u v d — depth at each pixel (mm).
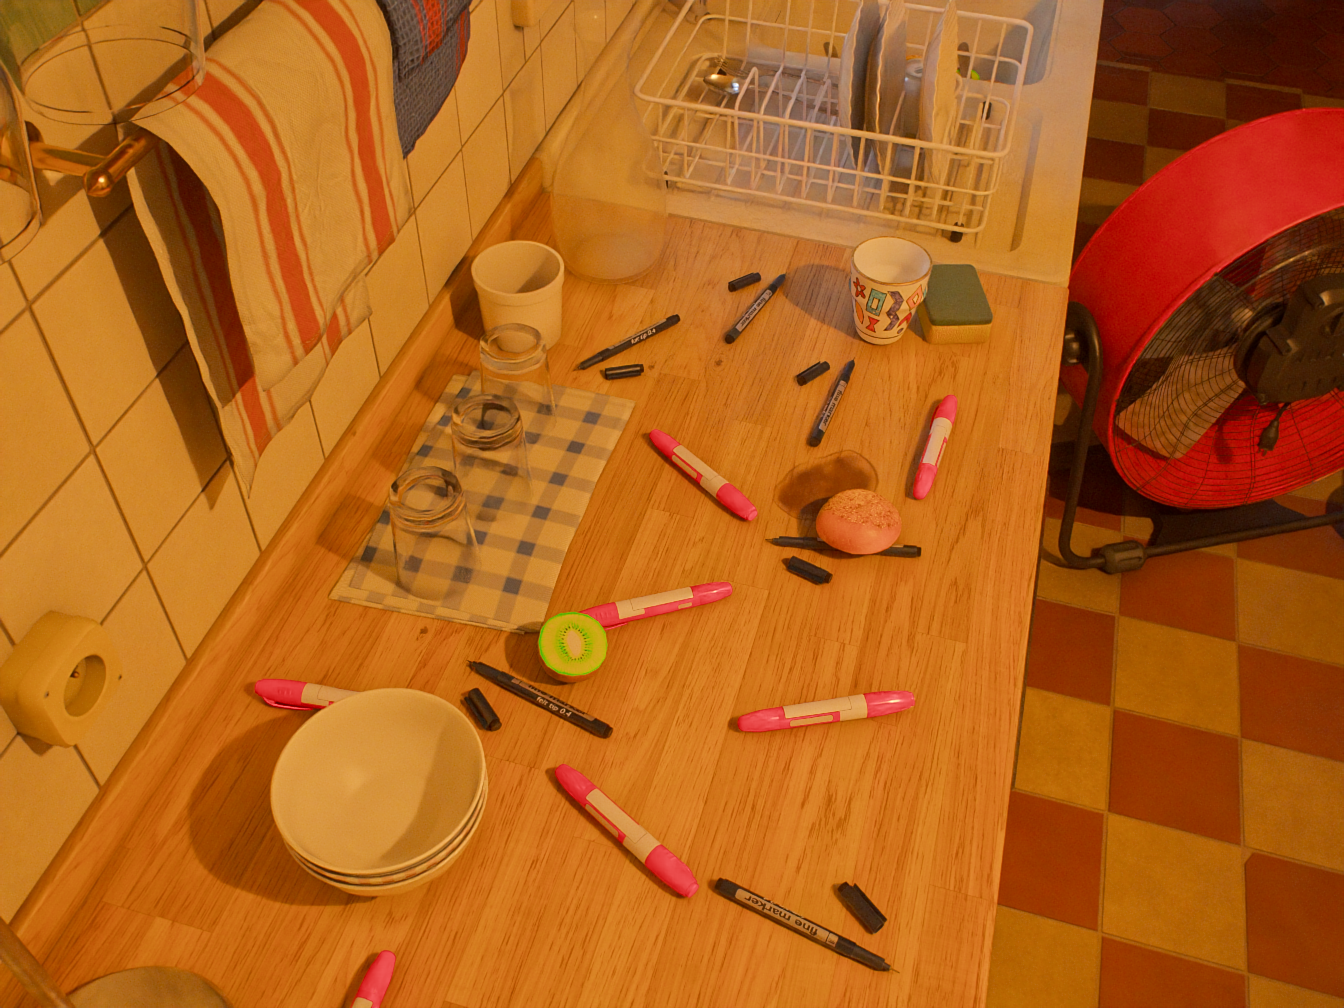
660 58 1695
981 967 851
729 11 1791
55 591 780
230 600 994
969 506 1141
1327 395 2259
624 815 903
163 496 870
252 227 735
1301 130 1894
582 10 1498
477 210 1312
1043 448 1195
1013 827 1922
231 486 954
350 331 1015
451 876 887
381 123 861
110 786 880
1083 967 1777
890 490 1153
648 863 882
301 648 1019
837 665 1018
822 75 1684
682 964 848
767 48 1720
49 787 817
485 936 858
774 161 1556
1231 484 2279
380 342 1152
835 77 1681
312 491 1076
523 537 1097
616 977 841
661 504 1135
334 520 1114
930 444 1171
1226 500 2251
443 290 1268
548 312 1240
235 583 992
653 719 979
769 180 1527
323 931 858
